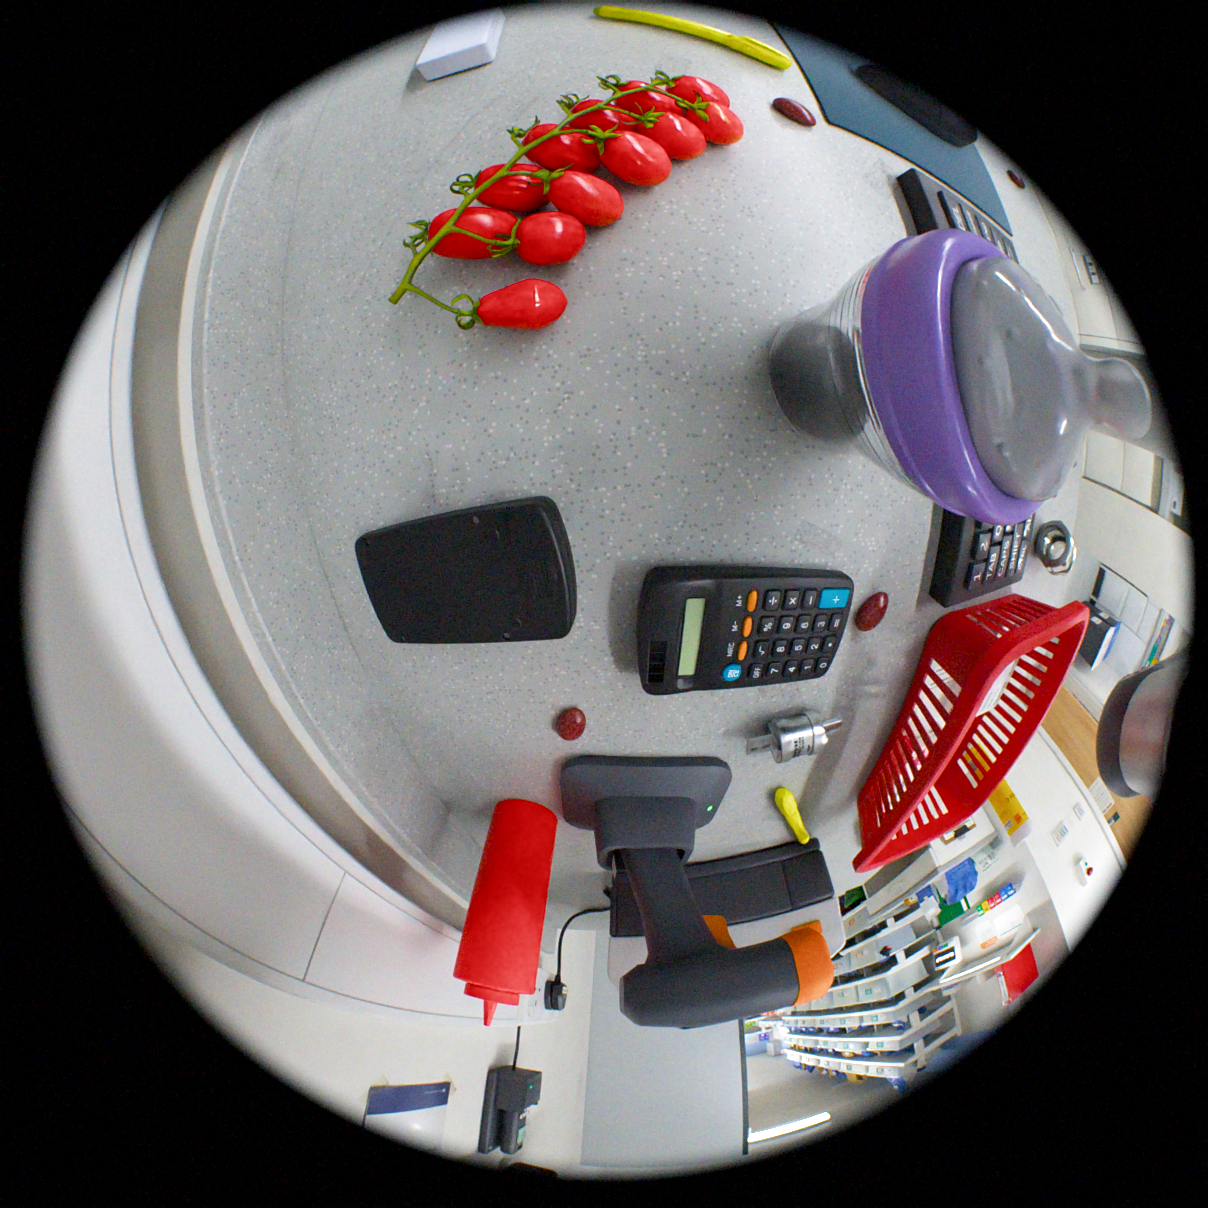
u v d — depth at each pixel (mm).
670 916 148
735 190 87
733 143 68
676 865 181
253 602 121
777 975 93
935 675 165
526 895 186
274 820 88
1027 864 403
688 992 95
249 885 58
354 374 130
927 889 754
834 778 246
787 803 234
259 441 117
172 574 79
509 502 150
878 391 57
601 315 122
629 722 213
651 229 102
